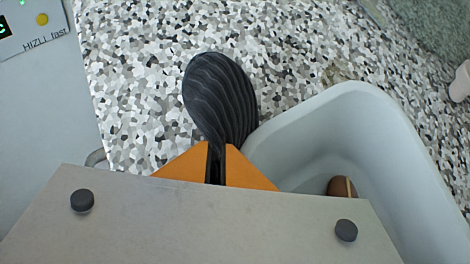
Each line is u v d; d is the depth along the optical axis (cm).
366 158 23.5
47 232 6.1
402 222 21.8
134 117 23.4
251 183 12.3
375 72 29.8
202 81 16.8
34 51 50.2
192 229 7.1
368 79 29.2
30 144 64.9
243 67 27.0
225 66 17.2
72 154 76.5
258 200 8.4
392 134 21.5
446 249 19.1
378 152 22.6
